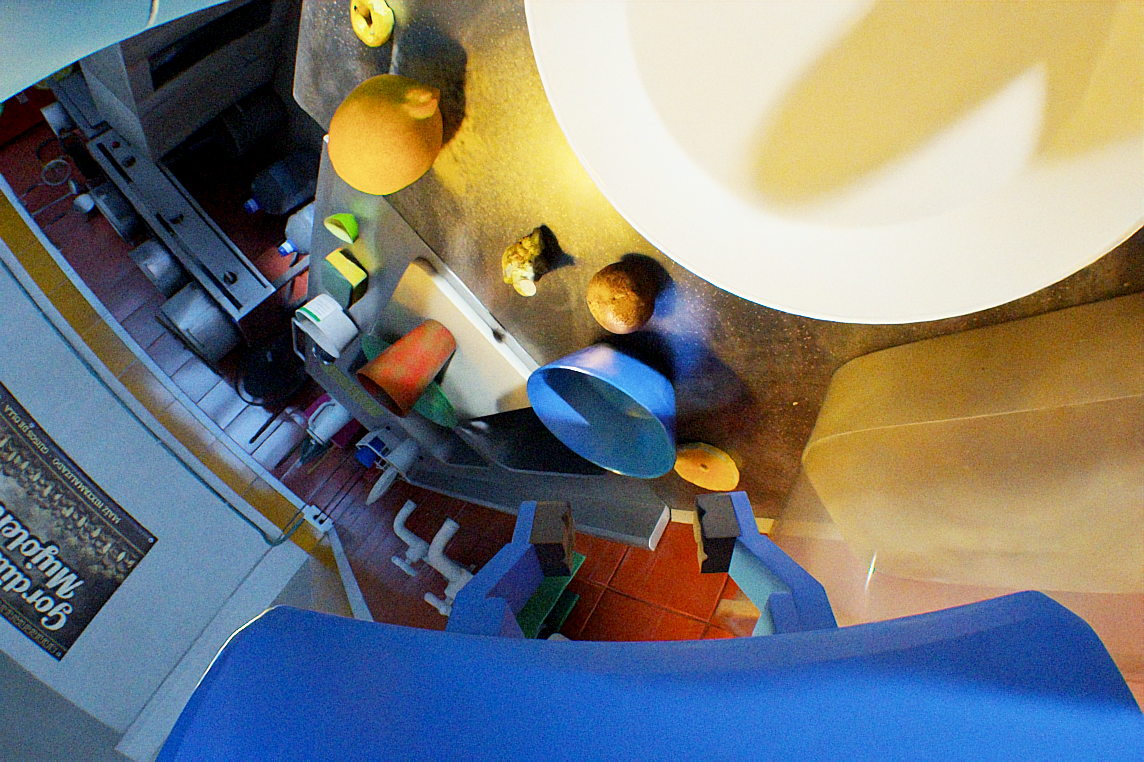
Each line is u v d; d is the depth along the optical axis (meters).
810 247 0.153
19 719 0.820
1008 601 0.057
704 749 0.053
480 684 0.067
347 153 0.218
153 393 1.636
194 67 1.067
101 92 0.955
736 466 0.367
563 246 0.287
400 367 0.411
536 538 0.107
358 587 1.080
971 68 0.081
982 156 0.095
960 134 0.095
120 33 0.055
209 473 1.757
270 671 0.070
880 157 0.116
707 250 0.175
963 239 0.113
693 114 0.144
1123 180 0.065
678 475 0.440
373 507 1.652
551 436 0.773
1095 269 0.108
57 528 1.259
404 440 1.244
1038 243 0.093
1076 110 0.068
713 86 0.132
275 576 1.765
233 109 1.527
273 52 1.428
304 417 2.087
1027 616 0.053
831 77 0.108
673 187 0.167
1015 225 0.097
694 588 0.415
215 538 1.719
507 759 0.056
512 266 0.296
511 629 0.091
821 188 0.137
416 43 0.215
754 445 0.331
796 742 0.050
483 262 0.351
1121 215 0.069
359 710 0.064
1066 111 0.071
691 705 0.059
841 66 0.104
